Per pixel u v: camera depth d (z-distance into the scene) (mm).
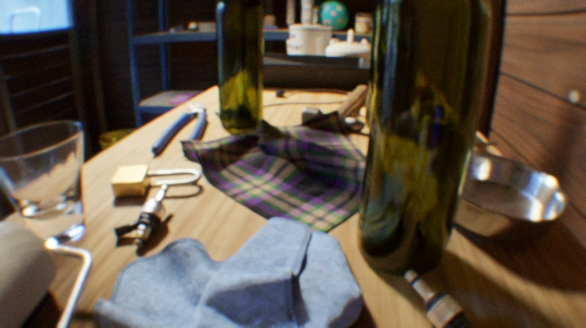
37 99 1819
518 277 226
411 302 213
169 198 334
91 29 2213
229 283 194
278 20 2077
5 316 142
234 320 184
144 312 194
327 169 374
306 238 261
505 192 334
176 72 2324
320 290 199
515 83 503
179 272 221
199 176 355
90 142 2401
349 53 1061
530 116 453
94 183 357
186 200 332
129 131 2360
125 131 2352
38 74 1790
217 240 274
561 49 357
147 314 193
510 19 501
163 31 2127
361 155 447
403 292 222
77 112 2253
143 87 2409
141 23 2196
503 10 525
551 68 384
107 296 205
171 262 228
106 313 158
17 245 167
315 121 541
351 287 200
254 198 336
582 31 316
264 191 350
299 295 200
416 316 201
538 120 427
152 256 241
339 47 1078
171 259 229
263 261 225
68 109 2148
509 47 517
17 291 153
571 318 181
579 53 322
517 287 216
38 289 172
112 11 2178
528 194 324
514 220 236
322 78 823
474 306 204
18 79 1634
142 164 409
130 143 477
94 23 2202
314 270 219
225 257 255
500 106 569
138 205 319
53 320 177
